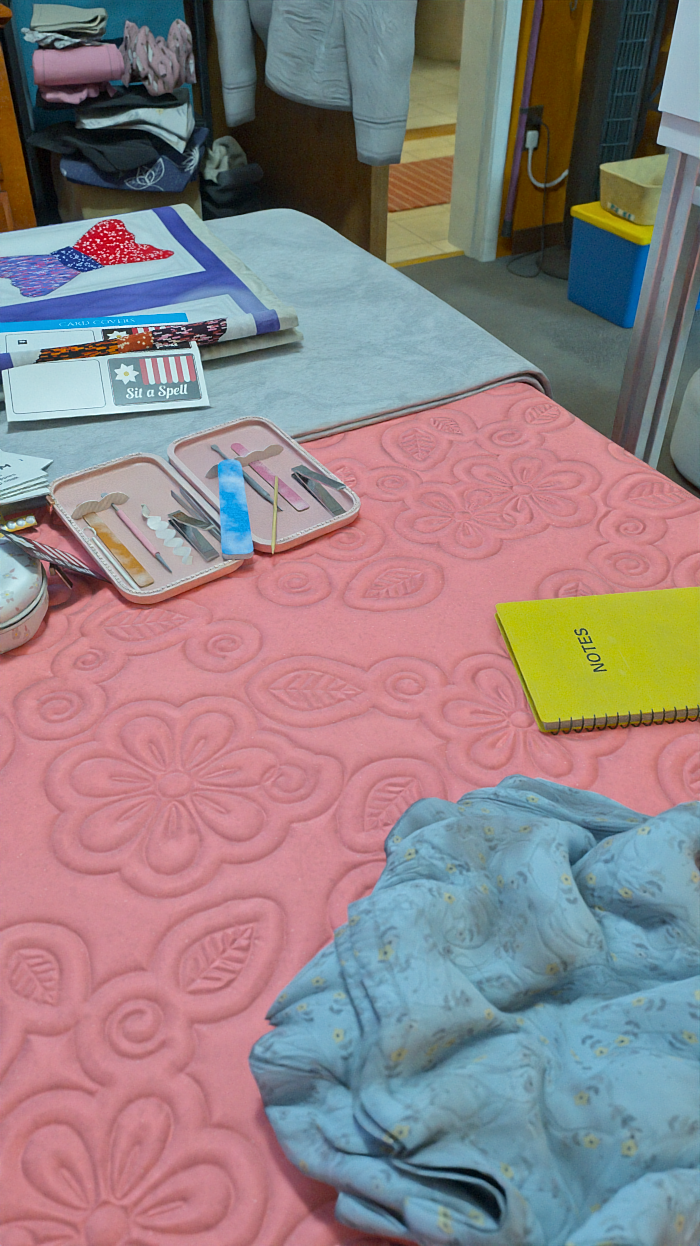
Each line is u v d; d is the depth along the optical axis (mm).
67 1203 442
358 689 698
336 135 1727
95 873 577
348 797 622
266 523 845
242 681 704
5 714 677
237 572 804
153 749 653
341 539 841
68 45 1657
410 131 4064
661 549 825
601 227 2494
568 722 663
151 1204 442
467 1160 395
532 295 2736
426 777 635
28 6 1766
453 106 4421
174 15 1884
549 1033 473
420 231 3139
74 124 1736
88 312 1079
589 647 717
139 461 898
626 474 904
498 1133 419
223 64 1568
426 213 3276
